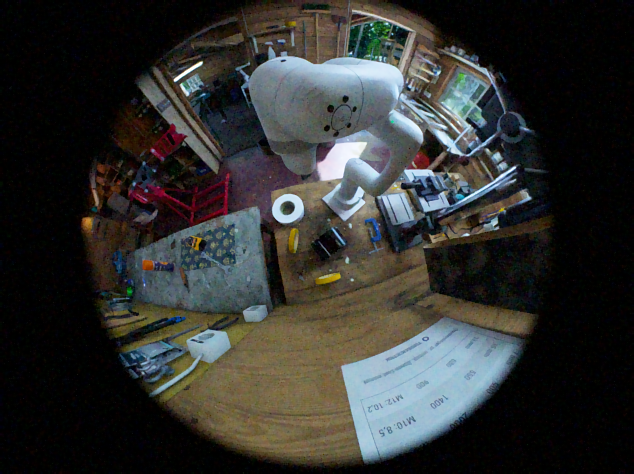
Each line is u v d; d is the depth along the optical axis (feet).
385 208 2.040
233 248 1.626
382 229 2.021
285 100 0.203
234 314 1.337
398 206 2.025
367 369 0.340
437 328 0.391
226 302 1.403
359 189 1.904
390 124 0.593
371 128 0.713
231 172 5.951
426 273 1.306
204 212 5.266
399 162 0.744
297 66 0.164
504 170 1.403
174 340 0.437
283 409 0.178
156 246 1.585
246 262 1.579
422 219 1.312
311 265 1.865
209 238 1.663
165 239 1.641
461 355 0.168
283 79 0.179
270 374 0.371
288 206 2.131
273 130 0.361
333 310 1.189
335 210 2.067
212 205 5.371
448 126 3.248
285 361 0.481
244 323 1.047
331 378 0.334
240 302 1.417
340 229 2.020
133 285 1.148
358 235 1.993
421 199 1.204
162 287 1.345
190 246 1.615
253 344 0.653
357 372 0.338
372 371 0.319
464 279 0.381
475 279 0.316
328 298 1.674
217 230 1.702
